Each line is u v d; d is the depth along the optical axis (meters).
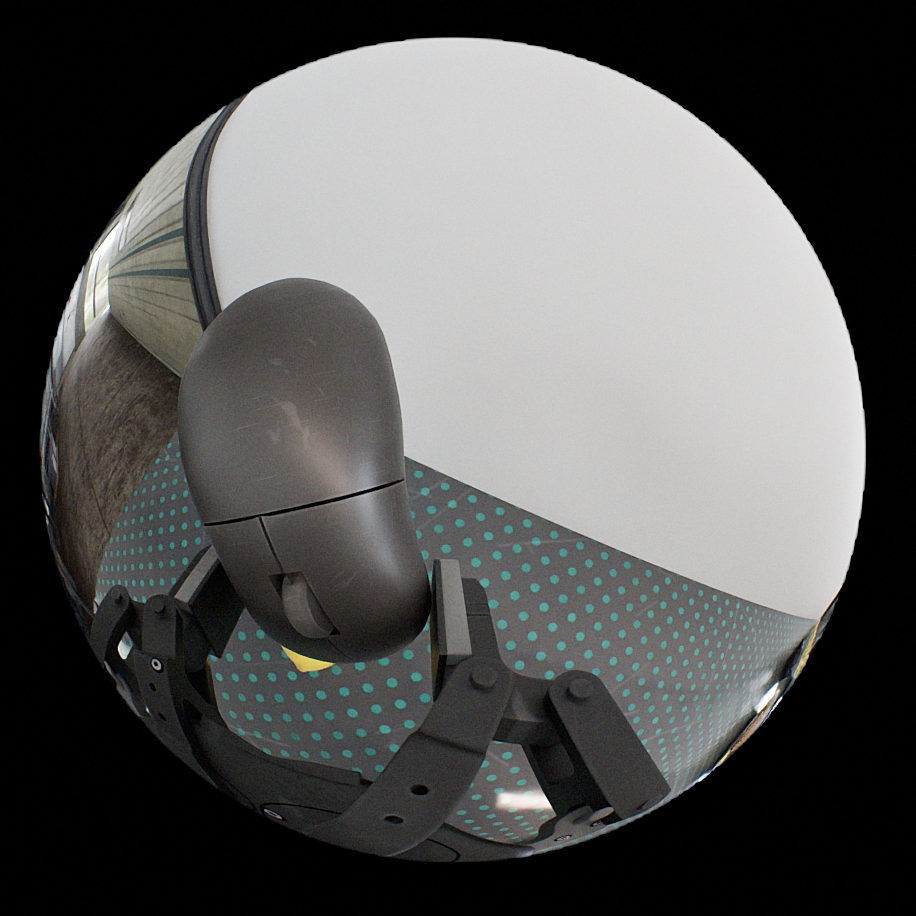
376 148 0.163
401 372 0.326
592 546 0.378
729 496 0.242
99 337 1.909
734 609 0.319
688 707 0.234
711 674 0.260
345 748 0.214
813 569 0.195
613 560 0.368
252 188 0.211
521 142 0.133
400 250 0.229
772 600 0.292
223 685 0.223
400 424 0.079
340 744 0.216
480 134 0.137
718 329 0.161
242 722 0.199
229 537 0.064
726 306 0.146
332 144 0.164
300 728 0.218
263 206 0.228
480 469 0.381
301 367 0.064
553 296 0.210
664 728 0.221
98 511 0.903
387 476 0.072
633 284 0.176
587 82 0.056
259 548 0.064
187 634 0.052
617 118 0.084
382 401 0.072
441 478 0.415
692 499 0.270
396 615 0.076
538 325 0.231
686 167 0.088
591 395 0.252
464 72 0.084
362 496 0.068
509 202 0.171
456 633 0.068
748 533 0.254
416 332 0.283
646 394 0.227
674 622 0.317
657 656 0.291
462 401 0.320
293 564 0.066
